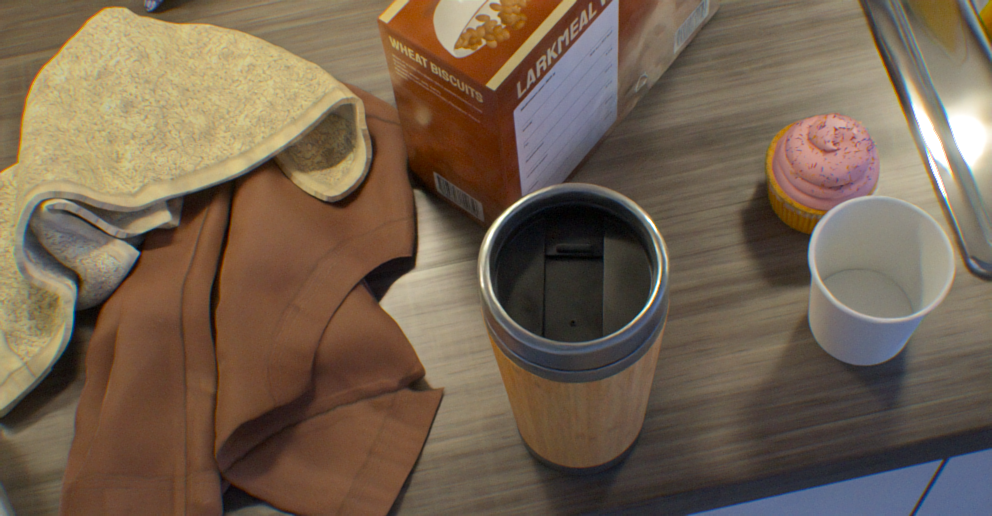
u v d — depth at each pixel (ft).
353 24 2.945
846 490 2.877
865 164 2.524
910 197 2.676
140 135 2.685
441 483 2.479
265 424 2.522
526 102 2.352
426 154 2.610
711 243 2.659
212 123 2.744
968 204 2.641
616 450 2.394
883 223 2.468
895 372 2.518
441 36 2.289
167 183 2.650
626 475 2.464
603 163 2.753
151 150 2.676
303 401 2.538
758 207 2.687
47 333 2.600
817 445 2.466
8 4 3.028
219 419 2.455
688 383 2.534
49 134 2.657
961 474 2.944
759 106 2.790
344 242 2.645
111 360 2.576
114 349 2.578
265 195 2.676
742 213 2.684
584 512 2.439
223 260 2.629
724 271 2.631
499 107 2.274
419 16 2.310
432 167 2.639
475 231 2.703
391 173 2.710
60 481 2.526
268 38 2.942
